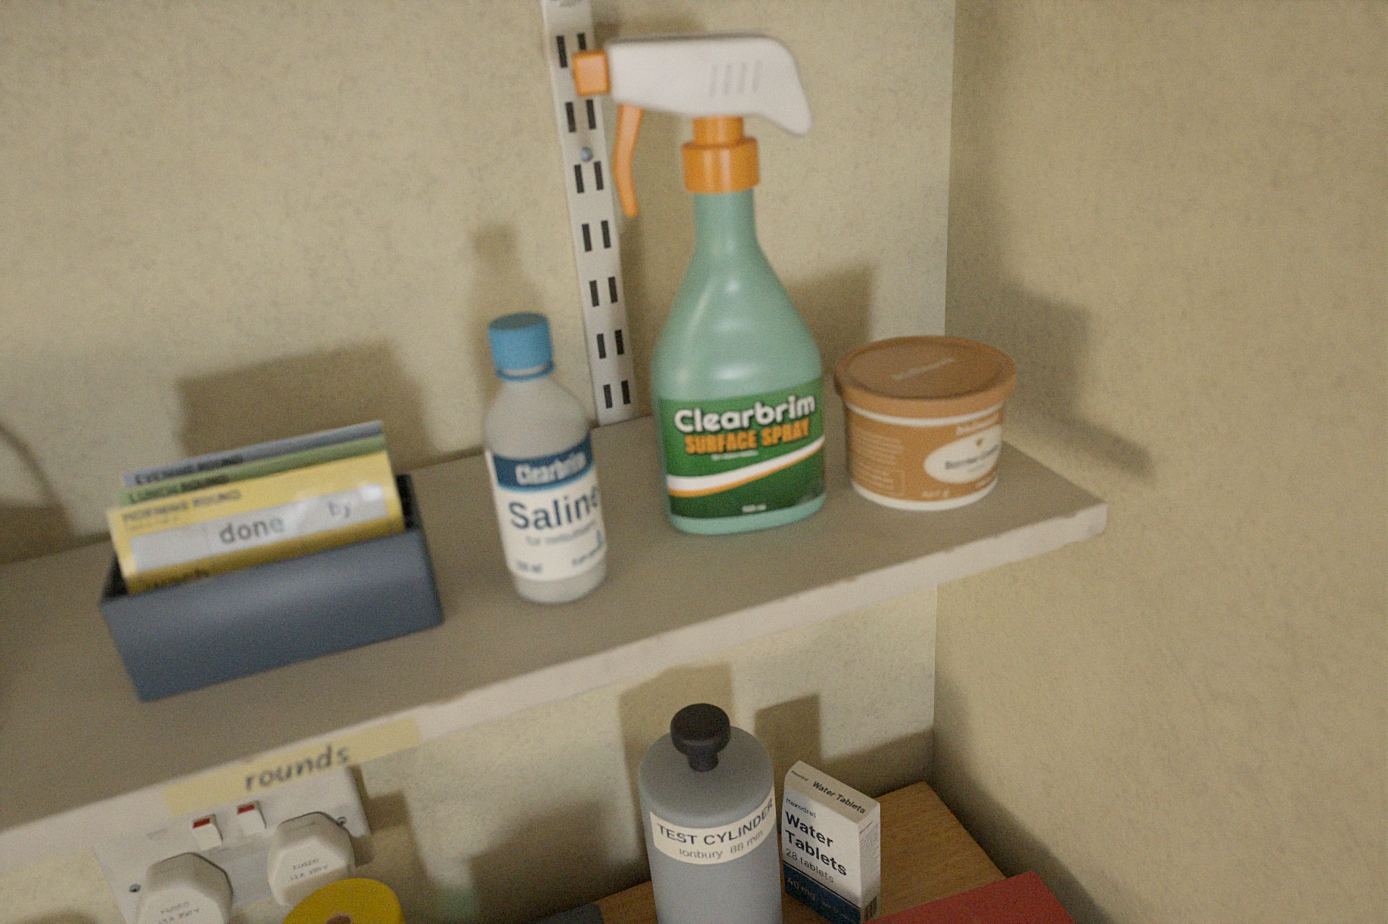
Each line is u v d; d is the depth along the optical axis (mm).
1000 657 737
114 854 605
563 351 612
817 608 454
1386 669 443
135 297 519
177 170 503
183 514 417
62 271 504
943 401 467
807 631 772
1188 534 533
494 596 467
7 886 624
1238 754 537
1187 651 555
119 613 400
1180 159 481
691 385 460
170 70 486
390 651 437
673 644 433
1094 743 654
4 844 363
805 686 794
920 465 488
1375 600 440
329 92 513
